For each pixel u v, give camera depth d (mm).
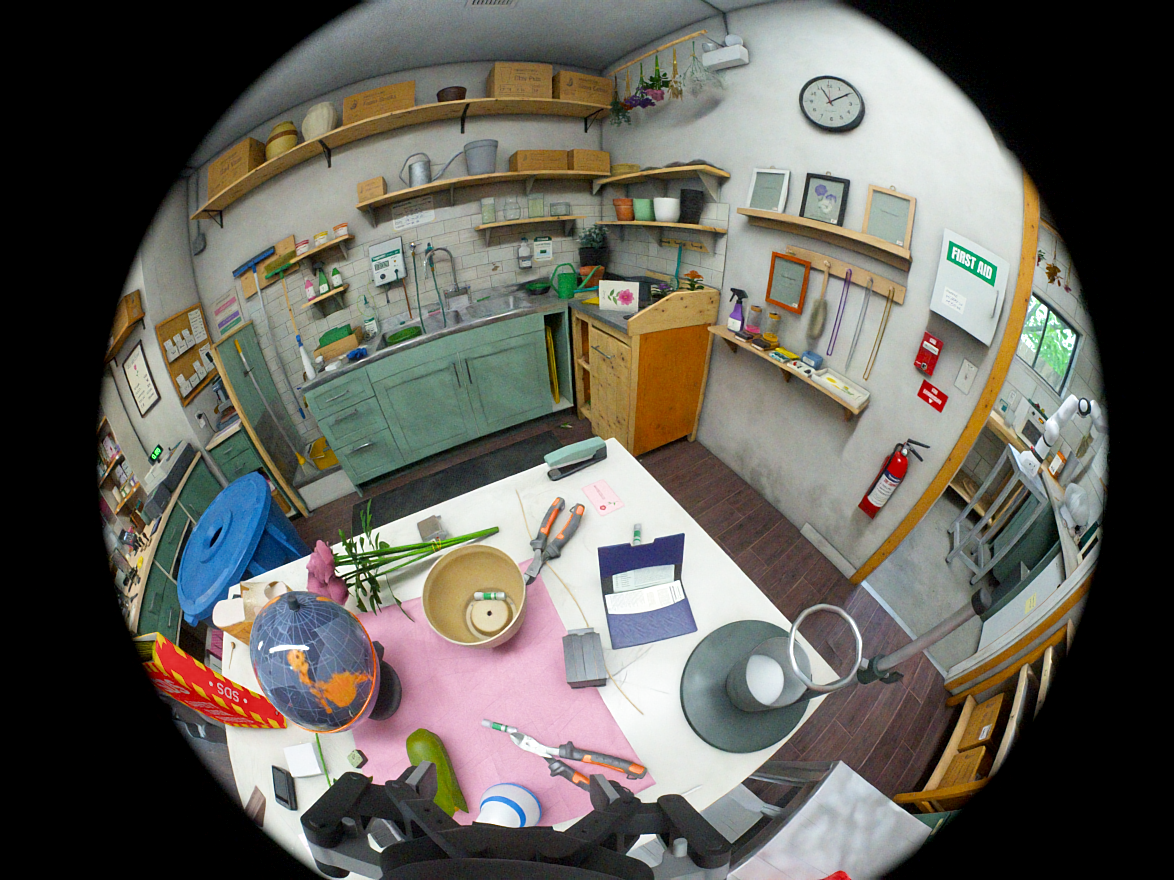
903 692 694
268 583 335
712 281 1543
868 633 1016
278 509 736
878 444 1013
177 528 444
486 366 1827
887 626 1007
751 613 450
